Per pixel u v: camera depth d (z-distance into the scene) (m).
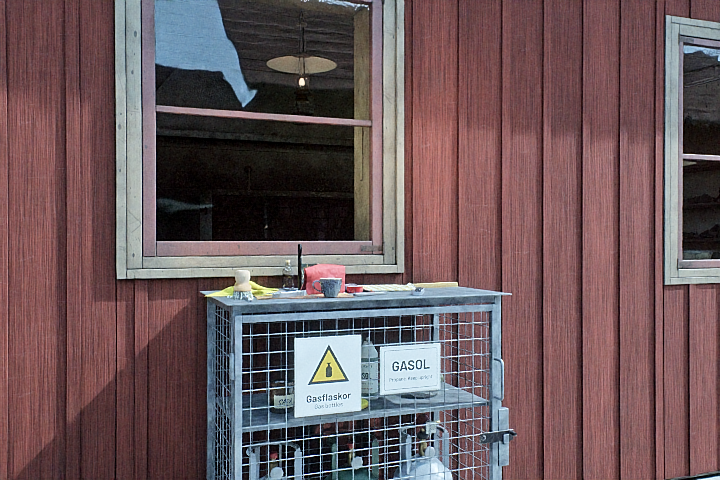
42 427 2.084
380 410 2.056
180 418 2.238
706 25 3.106
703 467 3.119
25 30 2.063
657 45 2.998
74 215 2.108
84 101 2.125
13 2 2.051
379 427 2.509
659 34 3.002
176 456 2.234
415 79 2.551
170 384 2.226
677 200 3.049
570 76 2.832
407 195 2.549
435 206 2.594
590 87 2.871
